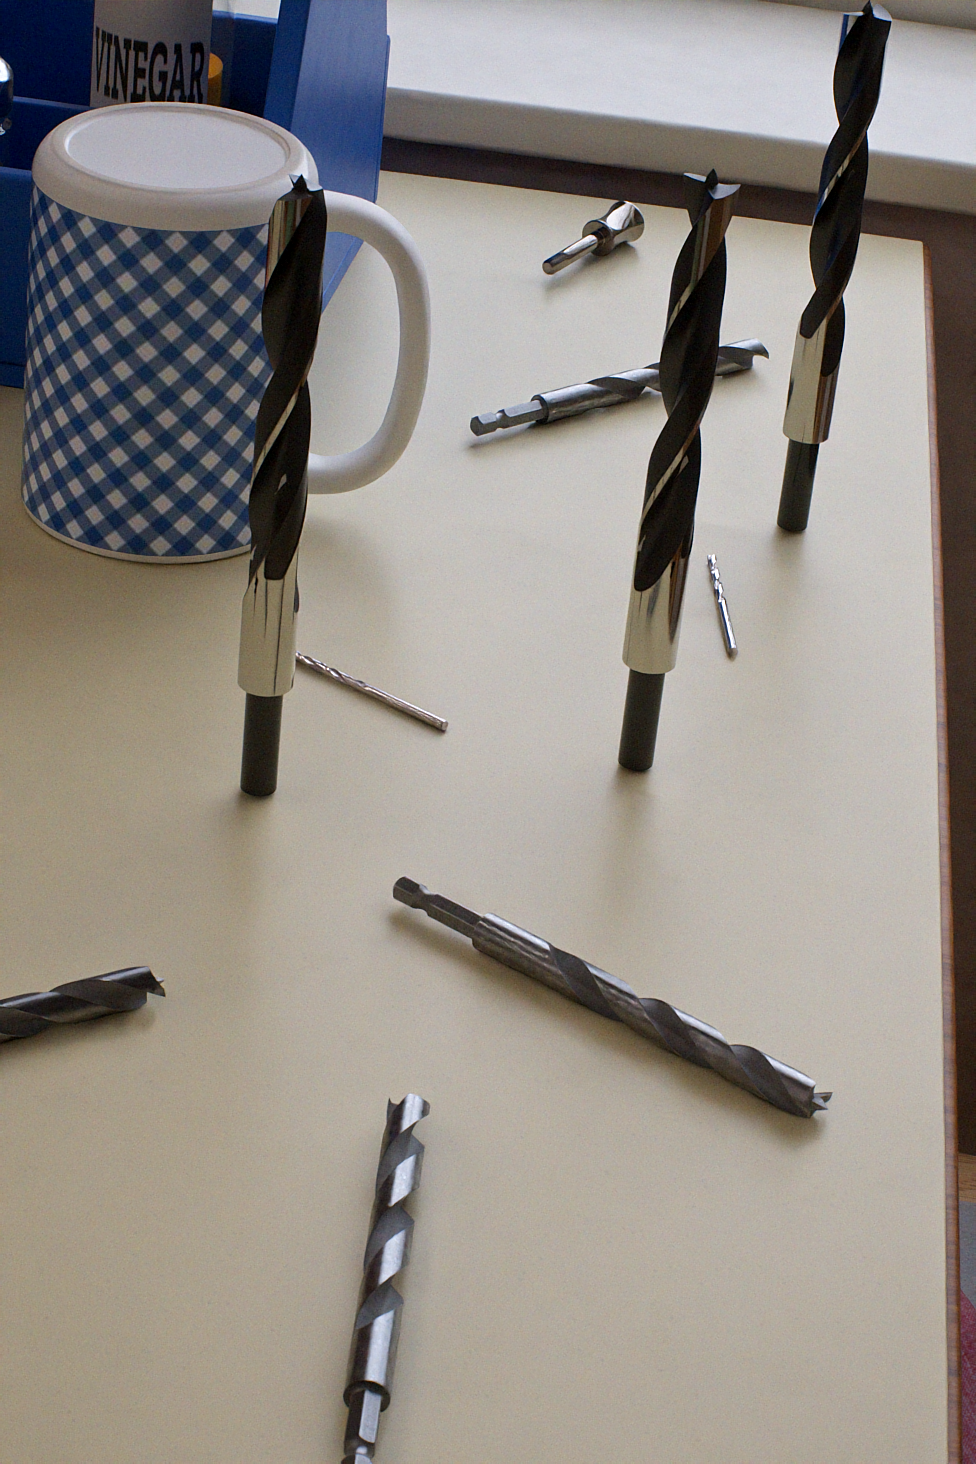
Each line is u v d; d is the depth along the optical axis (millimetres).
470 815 897
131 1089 778
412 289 993
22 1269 719
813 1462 689
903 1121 796
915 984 847
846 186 1003
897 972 851
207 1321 710
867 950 858
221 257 954
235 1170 756
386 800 899
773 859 892
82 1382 689
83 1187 745
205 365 970
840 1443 695
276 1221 742
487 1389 700
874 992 842
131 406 975
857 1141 787
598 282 1222
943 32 1435
